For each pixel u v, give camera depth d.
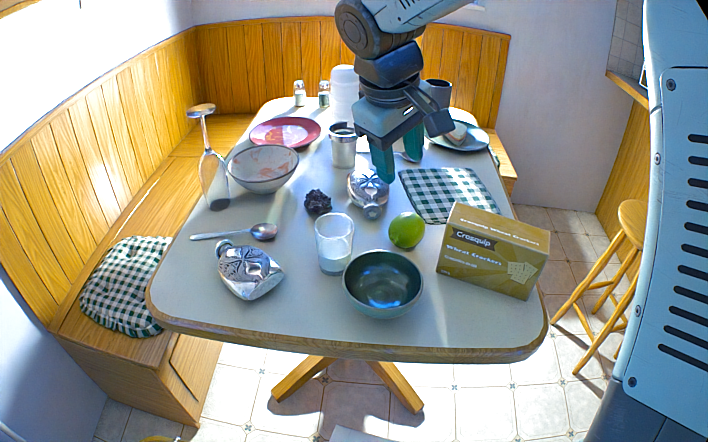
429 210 0.755
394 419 1.135
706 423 0.059
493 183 0.845
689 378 0.072
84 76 0.904
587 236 1.834
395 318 0.561
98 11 0.868
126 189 1.242
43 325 0.796
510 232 0.544
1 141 0.604
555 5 1.296
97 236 1.082
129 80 1.143
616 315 1.009
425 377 1.256
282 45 1.601
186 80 1.585
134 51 1.149
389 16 0.289
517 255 0.535
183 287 0.597
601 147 1.723
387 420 1.132
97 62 0.951
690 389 0.071
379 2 0.285
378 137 0.431
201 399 1.066
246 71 1.698
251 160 0.837
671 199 0.085
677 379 0.077
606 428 0.105
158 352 0.810
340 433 0.577
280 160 0.842
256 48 1.616
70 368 0.914
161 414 1.051
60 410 0.819
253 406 1.159
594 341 1.108
